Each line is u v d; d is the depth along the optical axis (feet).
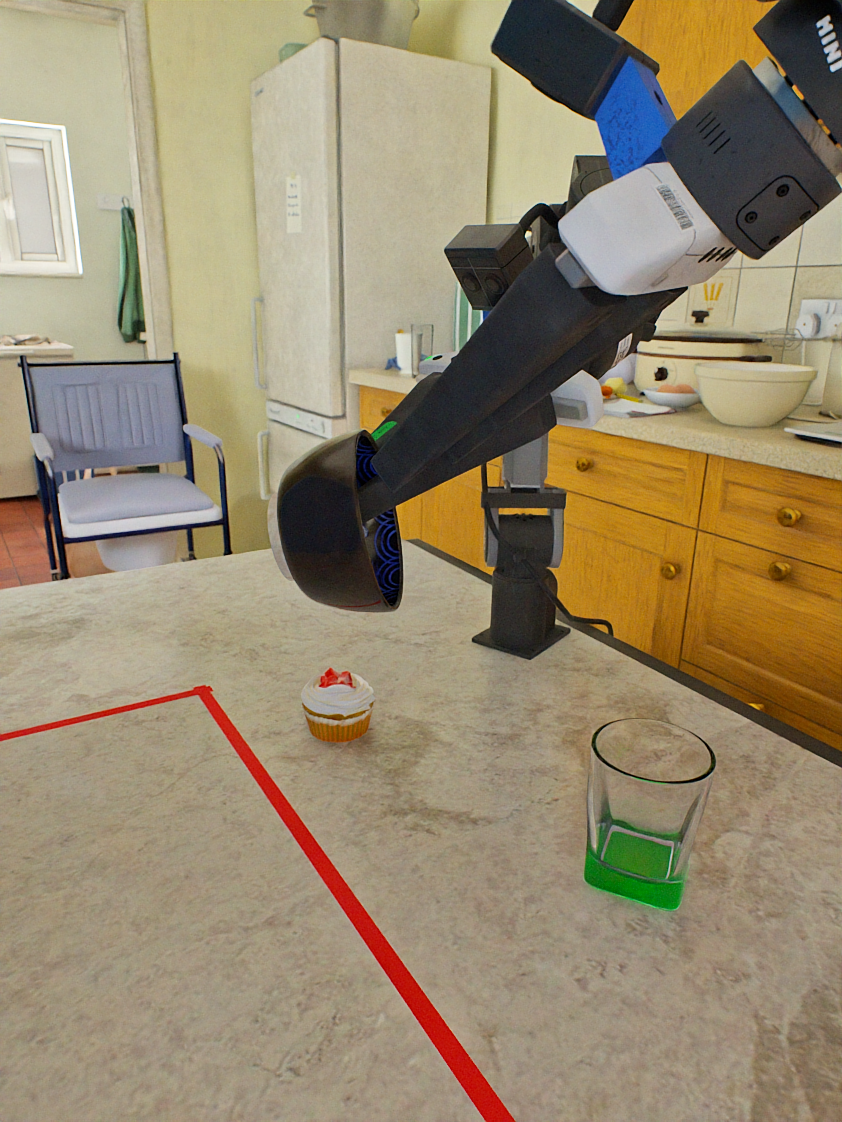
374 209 8.138
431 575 3.719
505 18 0.822
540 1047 1.379
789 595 4.442
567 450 5.810
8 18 14.059
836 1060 1.364
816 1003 1.474
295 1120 1.251
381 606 1.184
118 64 15.133
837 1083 1.324
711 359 5.803
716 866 1.827
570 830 1.944
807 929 1.647
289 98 8.146
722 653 4.902
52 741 2.298
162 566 3.790
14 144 14.950
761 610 4.598
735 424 4.906
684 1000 1.476
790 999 1.481
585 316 0.761
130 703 2.517
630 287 0.734
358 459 1.320
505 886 1.755
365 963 1.547
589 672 2.771
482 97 8.420
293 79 8.001
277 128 8.504
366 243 8.197
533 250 1.796
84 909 1.673
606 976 1.526
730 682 4.881
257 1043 1.379
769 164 0.738
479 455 1.366
